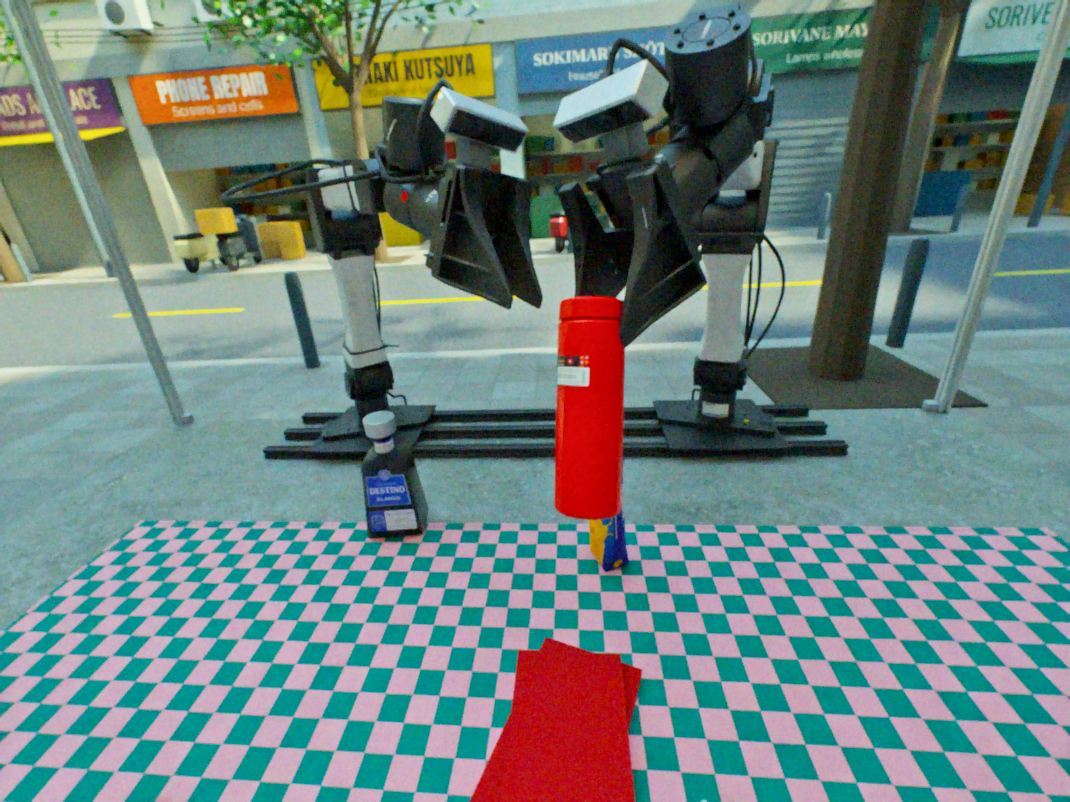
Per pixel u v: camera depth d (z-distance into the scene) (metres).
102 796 0.410
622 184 0.358
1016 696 0.439
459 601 0.580
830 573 0.584
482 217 0.419
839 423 0.918
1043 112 0.732
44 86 0.843
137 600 0.613
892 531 0.643
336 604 0.587
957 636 0.498
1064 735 0.408
